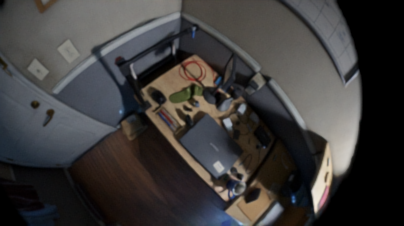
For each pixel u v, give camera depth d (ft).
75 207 2.195
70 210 1.831
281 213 0.836
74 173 3.535
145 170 3.885
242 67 1.933
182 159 4.069
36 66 0.926
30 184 0.945
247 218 1.130
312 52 0.626
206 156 1.824
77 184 3.146
